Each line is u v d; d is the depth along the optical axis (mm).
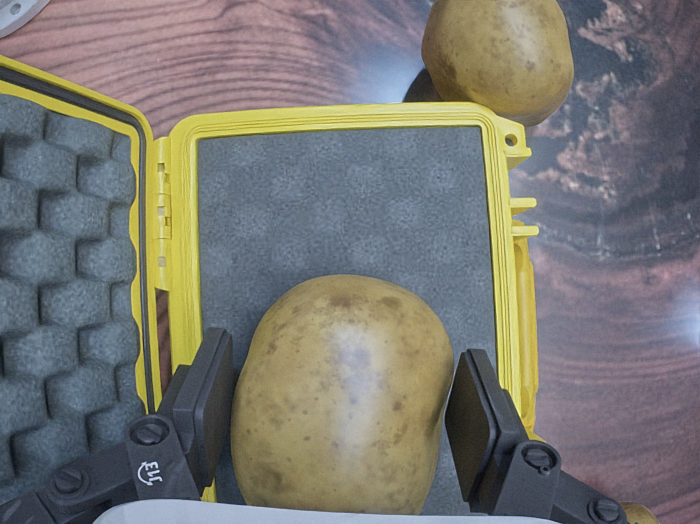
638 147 274
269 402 139
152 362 188
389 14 272
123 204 177
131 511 77
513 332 199
